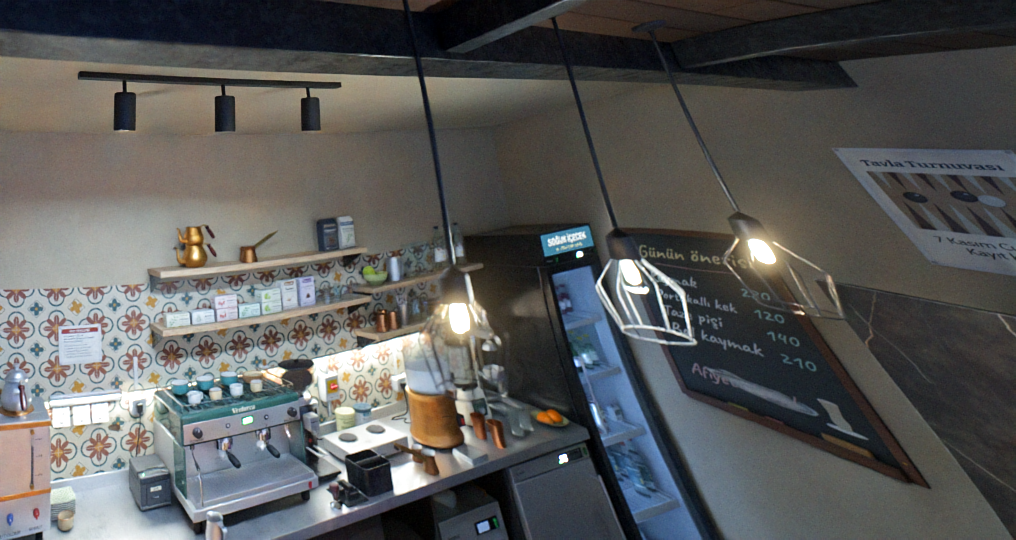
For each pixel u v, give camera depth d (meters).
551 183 3.231
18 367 2.218
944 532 1.915
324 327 2.757
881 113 2.009
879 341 1.269
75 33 0.921
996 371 1.159
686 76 1.691
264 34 1.048
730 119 2.365
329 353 2.702
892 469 1.968
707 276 2.391
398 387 2.690
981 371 1.172
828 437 2.083
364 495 1.927
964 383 1.189
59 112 2.227
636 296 2.653
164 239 2.699
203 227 2.790
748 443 2.279
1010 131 1.818
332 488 1.878
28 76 1.656
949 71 1.906
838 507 2.094
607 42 1.507
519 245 2.840
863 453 2.020
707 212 2.414
